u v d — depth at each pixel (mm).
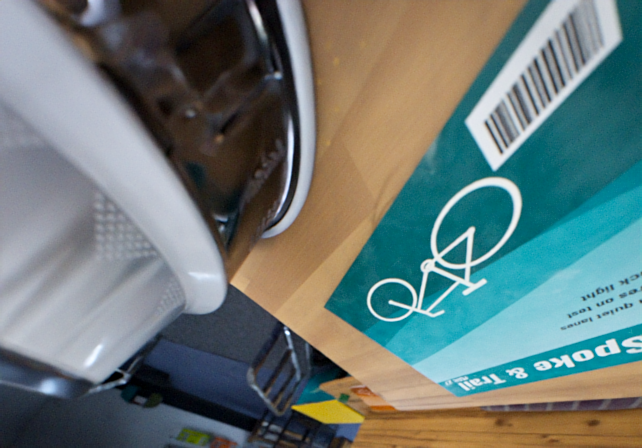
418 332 236
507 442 742
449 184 119
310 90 101
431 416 1010
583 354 206
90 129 62
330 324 267
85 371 94
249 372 703
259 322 873
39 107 58
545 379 255
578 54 78
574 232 125
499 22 78
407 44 87
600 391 255
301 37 89
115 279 83
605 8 71
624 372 218
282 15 84
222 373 2391
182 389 4041
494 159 107
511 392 306
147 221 81
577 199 112
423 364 291
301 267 200
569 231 125
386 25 84
